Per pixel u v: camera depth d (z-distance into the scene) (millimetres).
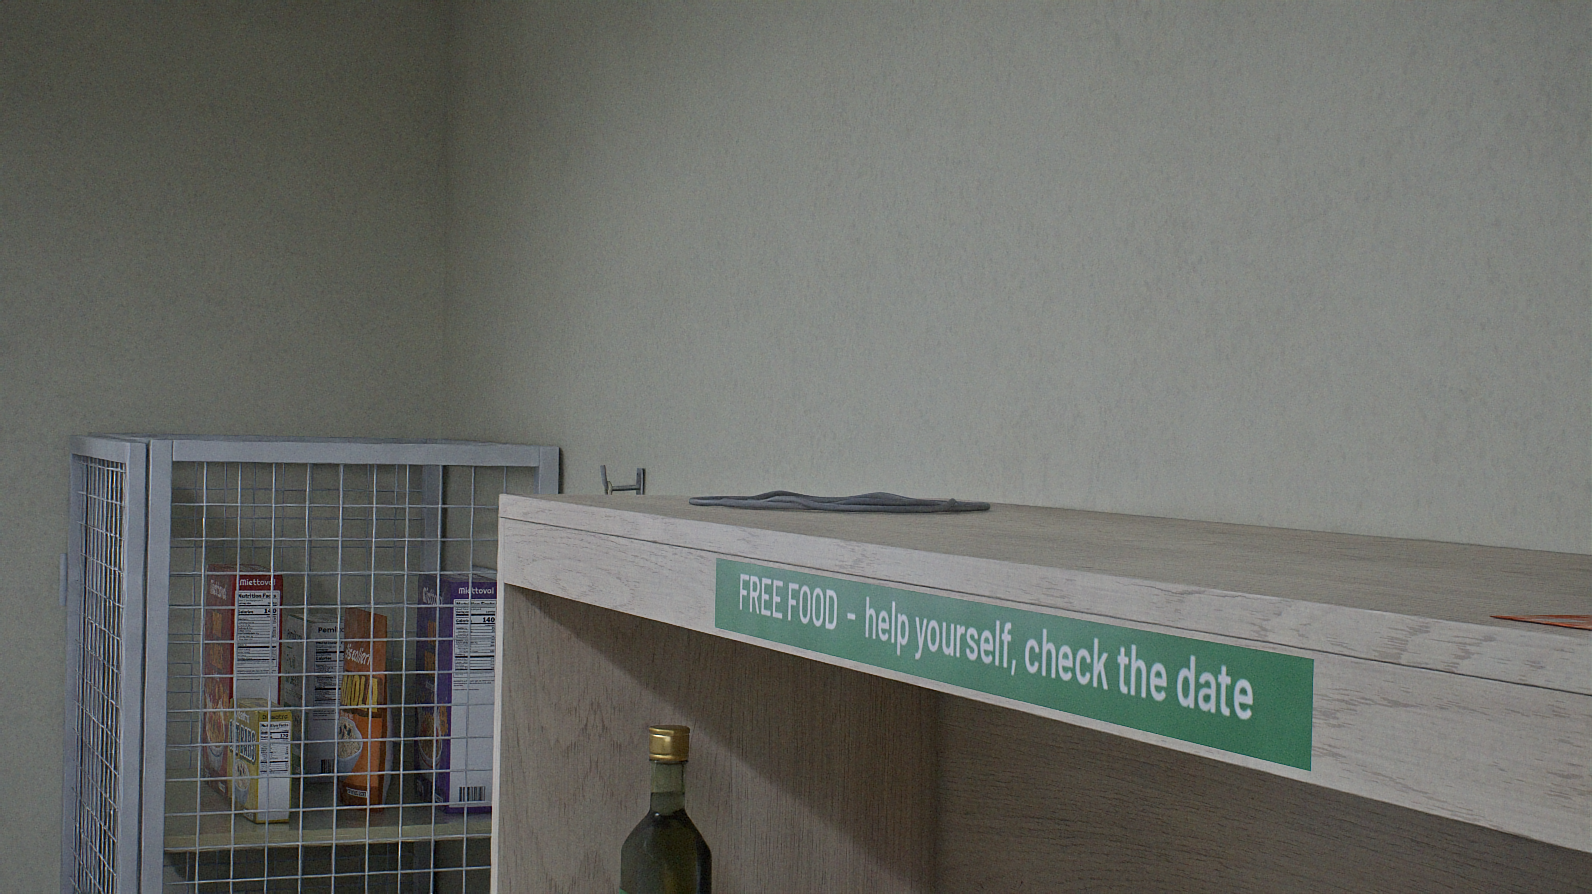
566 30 3080
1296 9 1625
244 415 3489
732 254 2547
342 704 3162
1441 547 1397
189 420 3460
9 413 3366
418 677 3241
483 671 3027
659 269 2750
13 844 3378
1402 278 1515
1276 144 1643
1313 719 928
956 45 2082
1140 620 1044
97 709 3134
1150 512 1782
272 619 2927
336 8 3530
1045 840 1895
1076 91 1892
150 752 2863
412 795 3232
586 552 1731
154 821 2866
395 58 3565
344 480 3546
